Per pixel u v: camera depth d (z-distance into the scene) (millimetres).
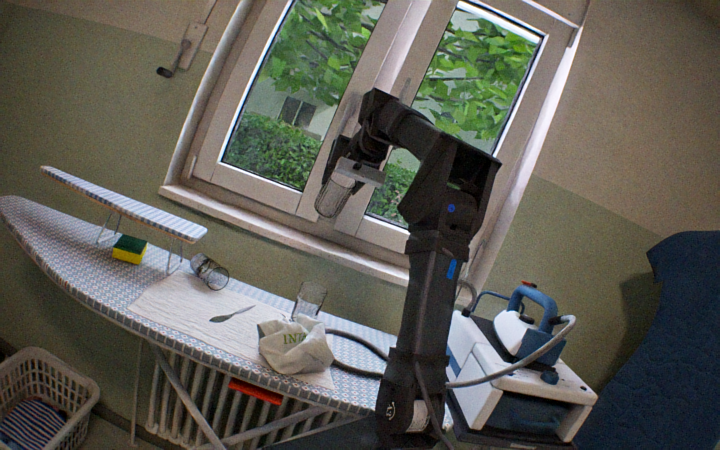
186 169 1211
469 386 716
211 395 1113
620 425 1032
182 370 1086
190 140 1189
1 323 1069
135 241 844
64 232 744
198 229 889
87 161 1059
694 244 999
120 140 1067
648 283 1329
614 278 1306
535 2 1173
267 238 1162
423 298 461
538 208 1239
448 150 497
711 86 1263
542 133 1242
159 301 705
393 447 437
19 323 1083
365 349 908
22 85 976
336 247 1248
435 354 474
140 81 1051
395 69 1244
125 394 1172
